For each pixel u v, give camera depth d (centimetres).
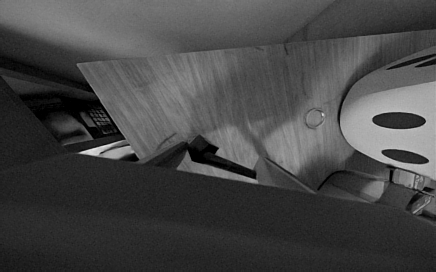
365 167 19.0
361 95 11.3
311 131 14.1
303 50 11.6
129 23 24.0
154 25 25.7
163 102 9.2
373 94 10.3
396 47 15.1
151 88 8.8
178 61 8.9
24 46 23.9
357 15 27.8
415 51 16.3
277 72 11.3
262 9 27.9
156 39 29.9
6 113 21.7
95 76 7.8
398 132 10.5
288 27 37.1
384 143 12.1
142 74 8.5
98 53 30.3
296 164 14.6
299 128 13.5
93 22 22.2
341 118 14.0
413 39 15.7
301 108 13.0
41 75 30.2
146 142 9.5
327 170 16.5
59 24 21.2
